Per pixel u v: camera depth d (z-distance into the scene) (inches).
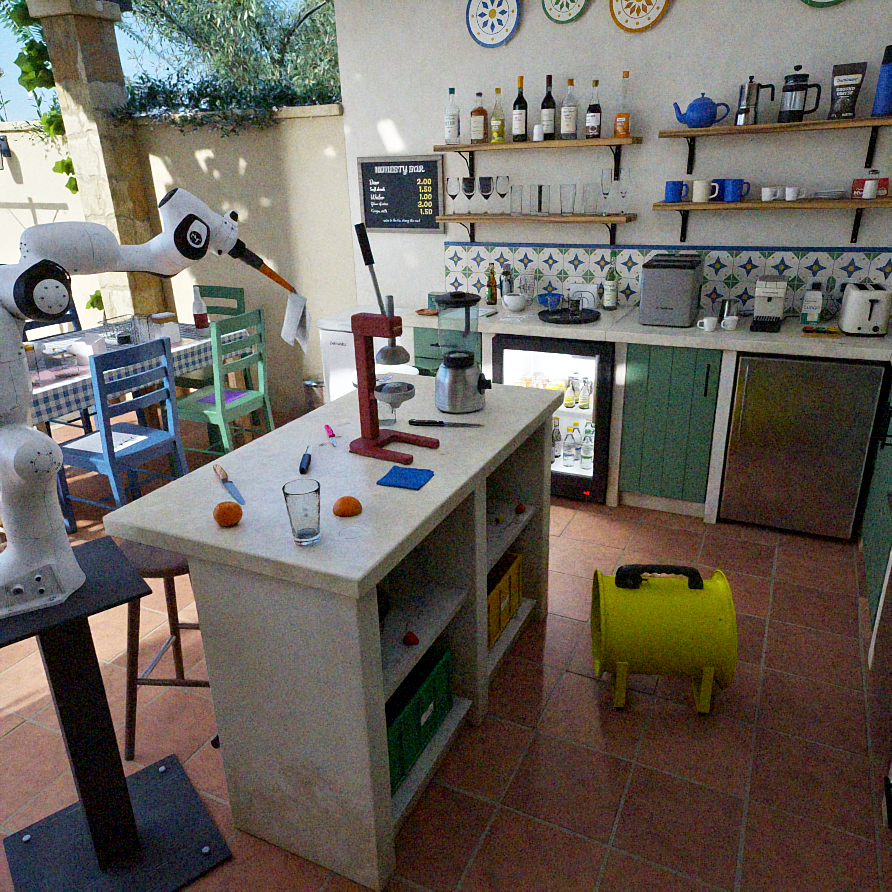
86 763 70.24
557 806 80.21
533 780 83.55
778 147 134.99
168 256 68.78
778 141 134.68
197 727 93.07
